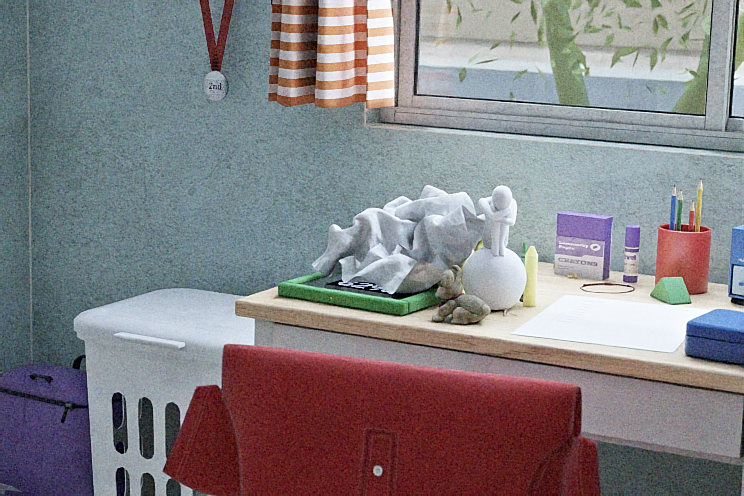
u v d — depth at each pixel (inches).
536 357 80.35
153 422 113.32
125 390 103.00
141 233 118.16
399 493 65.41
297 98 103.52
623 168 99.62
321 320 86.09
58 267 122.40
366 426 66.02
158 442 102.51
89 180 119.74
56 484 113.09
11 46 118.96
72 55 118.76
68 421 112.28
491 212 86.23
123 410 110.03
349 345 86.03
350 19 103.69
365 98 106.89
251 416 67.62
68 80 119.28
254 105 111.83
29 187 122.53
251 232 113.52
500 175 103.67
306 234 111.36
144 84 116.04
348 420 66.23
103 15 116.87
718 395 76.60
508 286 86.60
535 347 80.30
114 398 113.59
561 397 63.81
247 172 112.93
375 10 102.15
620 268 100.69
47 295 123.34
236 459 69.86
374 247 90.55
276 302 88.16
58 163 120.90
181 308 107.02
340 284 90.37
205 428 69.68
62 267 122.22
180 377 100.65
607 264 97.34
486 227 87.29
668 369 77.12
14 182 120.95
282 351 68.13
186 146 115.09
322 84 102.30
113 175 118.60
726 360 77.31
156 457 102.83
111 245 119.65
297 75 103.15
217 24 112.29
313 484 66.80
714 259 97.70
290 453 67.05
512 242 103.97
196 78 113.81
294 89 103.06
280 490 67.25
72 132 119.83
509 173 103.35
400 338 83.93
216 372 99.23
